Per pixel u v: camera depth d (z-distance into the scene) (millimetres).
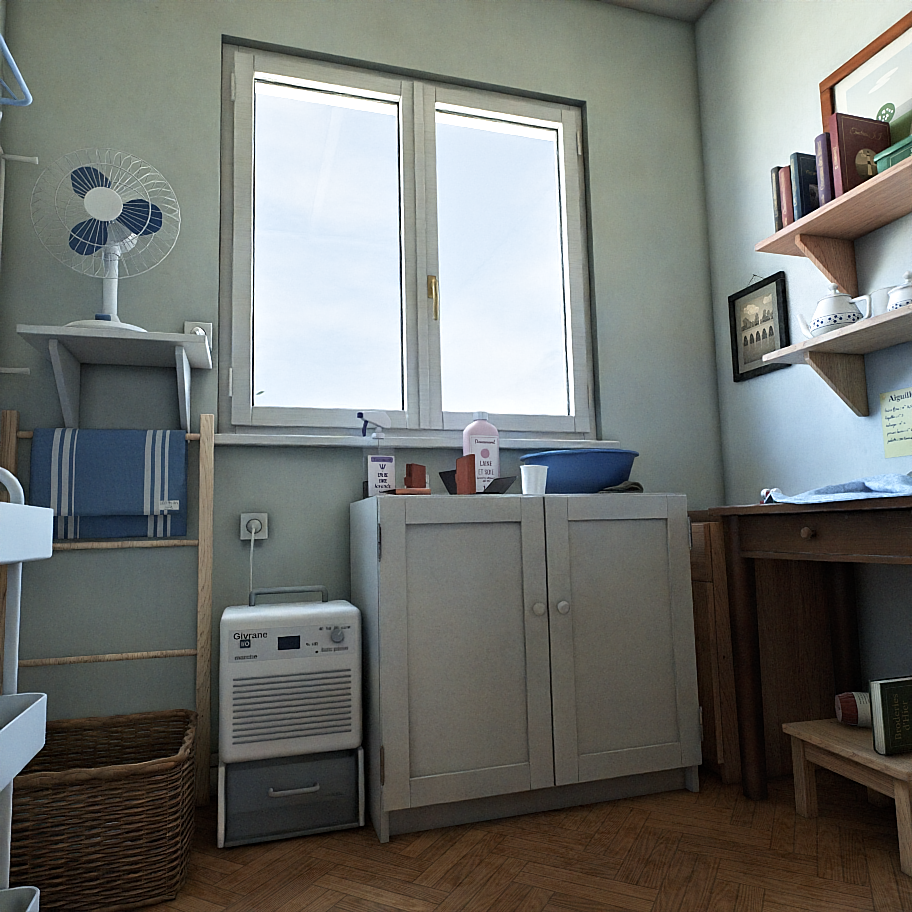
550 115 2303
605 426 2227
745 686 1667
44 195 1796
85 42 1868
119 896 1224
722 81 2365
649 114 2412
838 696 1573
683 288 2377
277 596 1865
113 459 1701
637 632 1689
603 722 1637
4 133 1783
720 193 2371
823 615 1898
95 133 1851
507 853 1408
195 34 1960
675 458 2294
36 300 1764
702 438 2335
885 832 1460
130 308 1830
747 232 2241
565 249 2281
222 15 1990
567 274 2265
